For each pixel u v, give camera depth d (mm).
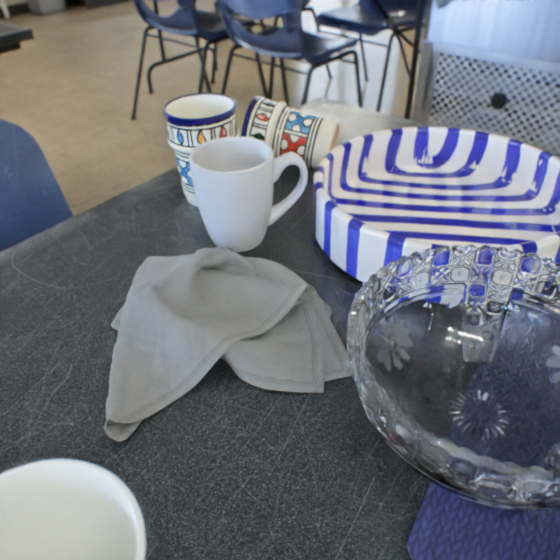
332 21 2598
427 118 2002
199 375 419
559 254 470
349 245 501
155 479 358
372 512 338
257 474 360
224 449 376
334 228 512
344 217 493
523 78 1725
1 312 495
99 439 384
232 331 439
